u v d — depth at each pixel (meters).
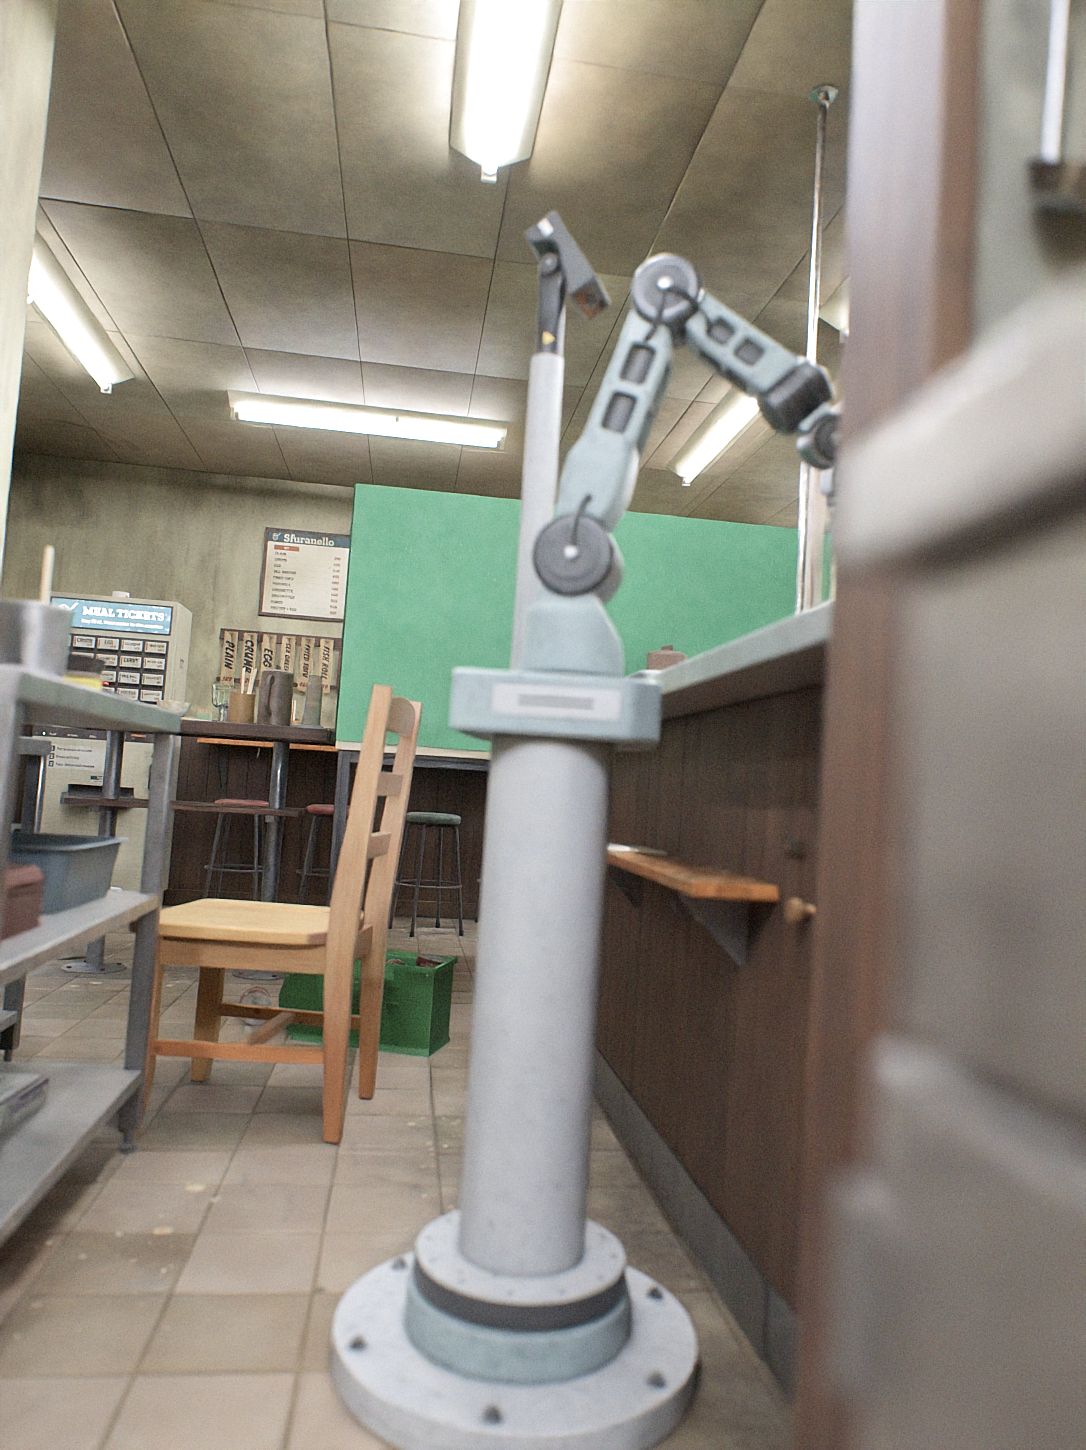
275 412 4.515
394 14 2.183
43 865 1.634
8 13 1.919
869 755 0.735
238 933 2.073
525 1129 1.287
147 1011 1.982
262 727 3.561
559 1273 1.291
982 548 0.239
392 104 2.475
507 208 2.887
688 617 3.375
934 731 0.247
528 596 1.574
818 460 1.368
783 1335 1.315
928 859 0.245
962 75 0.704
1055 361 0.186
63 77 2.453
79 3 2.209
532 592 1.574
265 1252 1.594
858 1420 0.679
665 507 5.764
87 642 5.128
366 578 3.231
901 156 0.755
